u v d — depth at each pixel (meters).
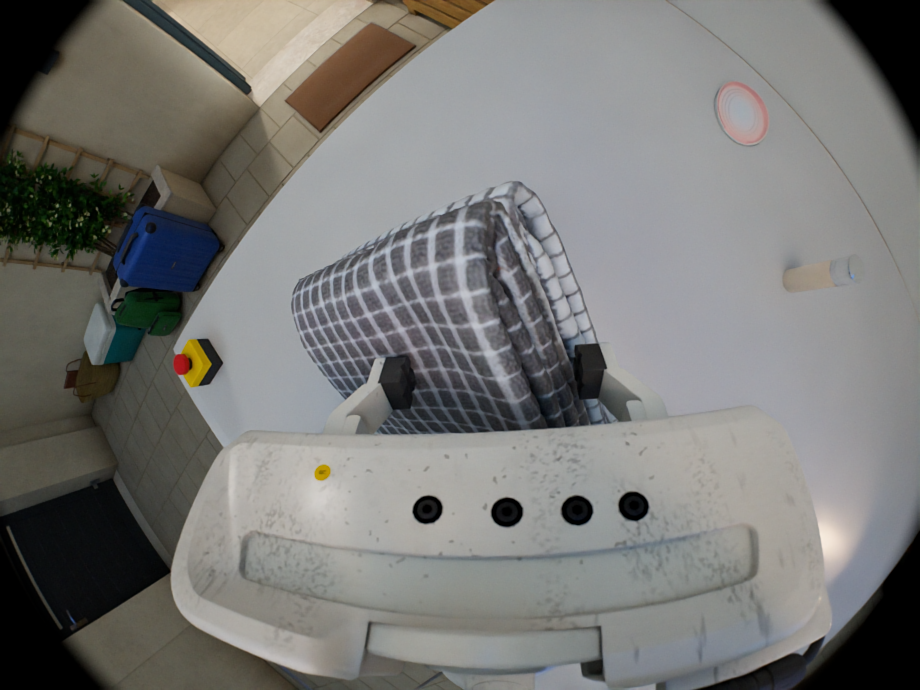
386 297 0.139
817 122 0.368
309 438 0.110
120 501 1.850
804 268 0.375
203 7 1.756
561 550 0.072
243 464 0.103
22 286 0.946
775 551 0.055
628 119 0.466
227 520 0.086
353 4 1.502
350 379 0.192
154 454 1.819
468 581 0.072
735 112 0.424
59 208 0.885
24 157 0.617
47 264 1.036
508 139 0.499
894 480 0.361
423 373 0.157
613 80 0.466
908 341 0.357
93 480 1.720
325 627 0.059
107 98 0.830
